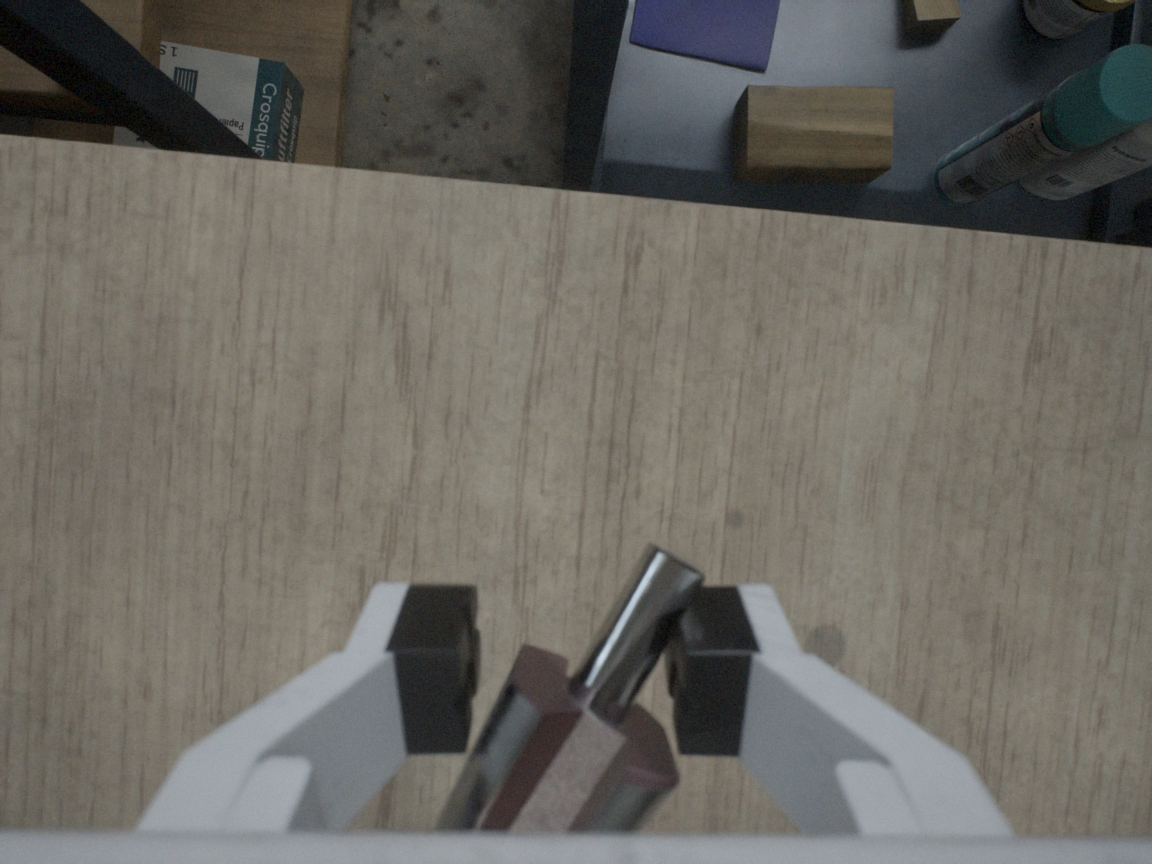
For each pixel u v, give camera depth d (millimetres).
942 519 178
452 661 86
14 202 167
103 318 169
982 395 177
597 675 92
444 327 172
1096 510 180
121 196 168
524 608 176
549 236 171
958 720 181
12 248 167
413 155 920
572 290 172
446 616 91
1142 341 178
